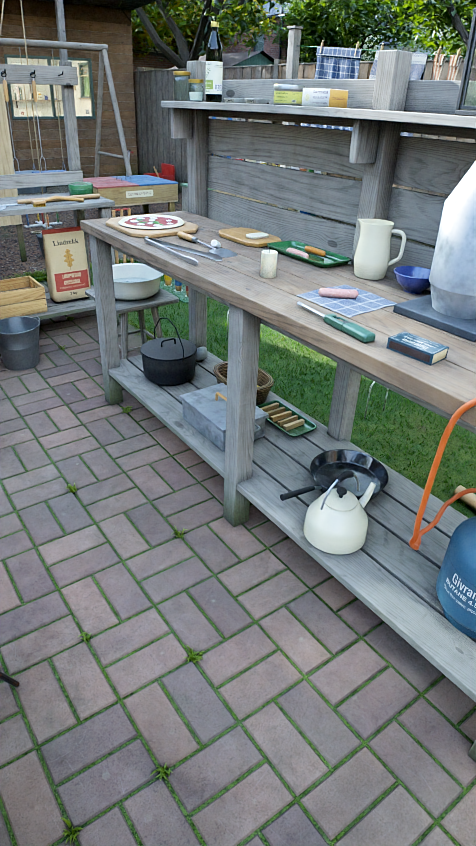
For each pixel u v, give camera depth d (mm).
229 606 1640
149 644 1519
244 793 1183
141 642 1519
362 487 1847
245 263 1746
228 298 1519
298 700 1385
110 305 2428
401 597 1441
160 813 1140
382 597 1439
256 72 6654
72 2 7852
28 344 2907
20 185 3224
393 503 1784
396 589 1465
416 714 1358
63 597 1650
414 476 2260
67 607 1618
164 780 1206
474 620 1271
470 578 1237
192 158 2369
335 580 1744
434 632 1345
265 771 1227
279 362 3190
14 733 1276
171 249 1874
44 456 2280
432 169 1529
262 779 1211
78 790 1173
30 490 2081
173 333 3519
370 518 1716
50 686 1388
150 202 6123
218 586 1706
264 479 1873
